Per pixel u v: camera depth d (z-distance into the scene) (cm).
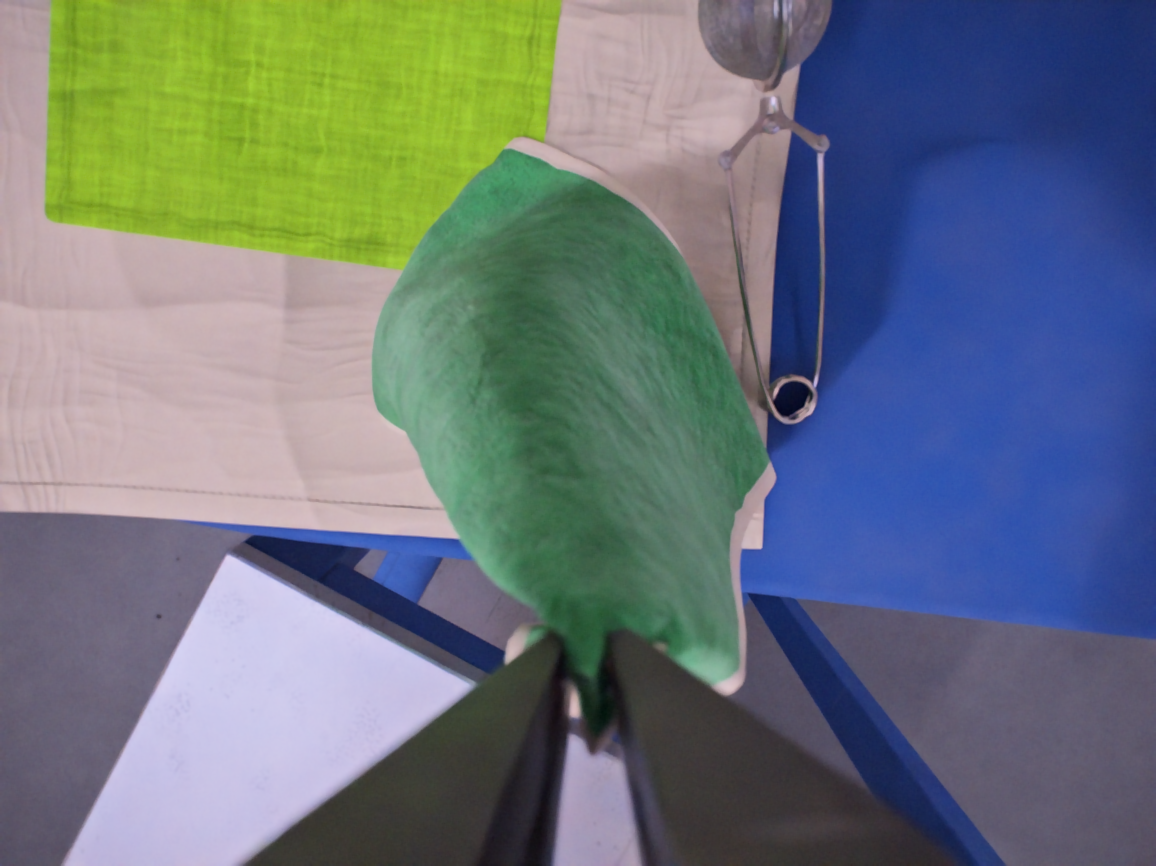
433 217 28.8
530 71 28.1
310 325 29.5
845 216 29.1
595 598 10.7
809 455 30.4
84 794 127.7
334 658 33.0
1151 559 31.1
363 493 30.4
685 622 12.0
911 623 123.7
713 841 5.8
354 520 30.5
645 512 14.4
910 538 30.9
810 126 28.6
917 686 125.2
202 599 32.7
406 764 7.2
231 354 29.7
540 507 12.8
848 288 29.5
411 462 30.2
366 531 30.6
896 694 125.4
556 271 22.7
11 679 124.7
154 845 34.3
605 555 11.9
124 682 124.8
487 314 20.0
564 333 19.6
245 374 29.8
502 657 37.4
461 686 33.2
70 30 27.9
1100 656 124.6
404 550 31.2
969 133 28.7
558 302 21.0
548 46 28.0
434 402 17.6
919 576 31.2
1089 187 29.0
